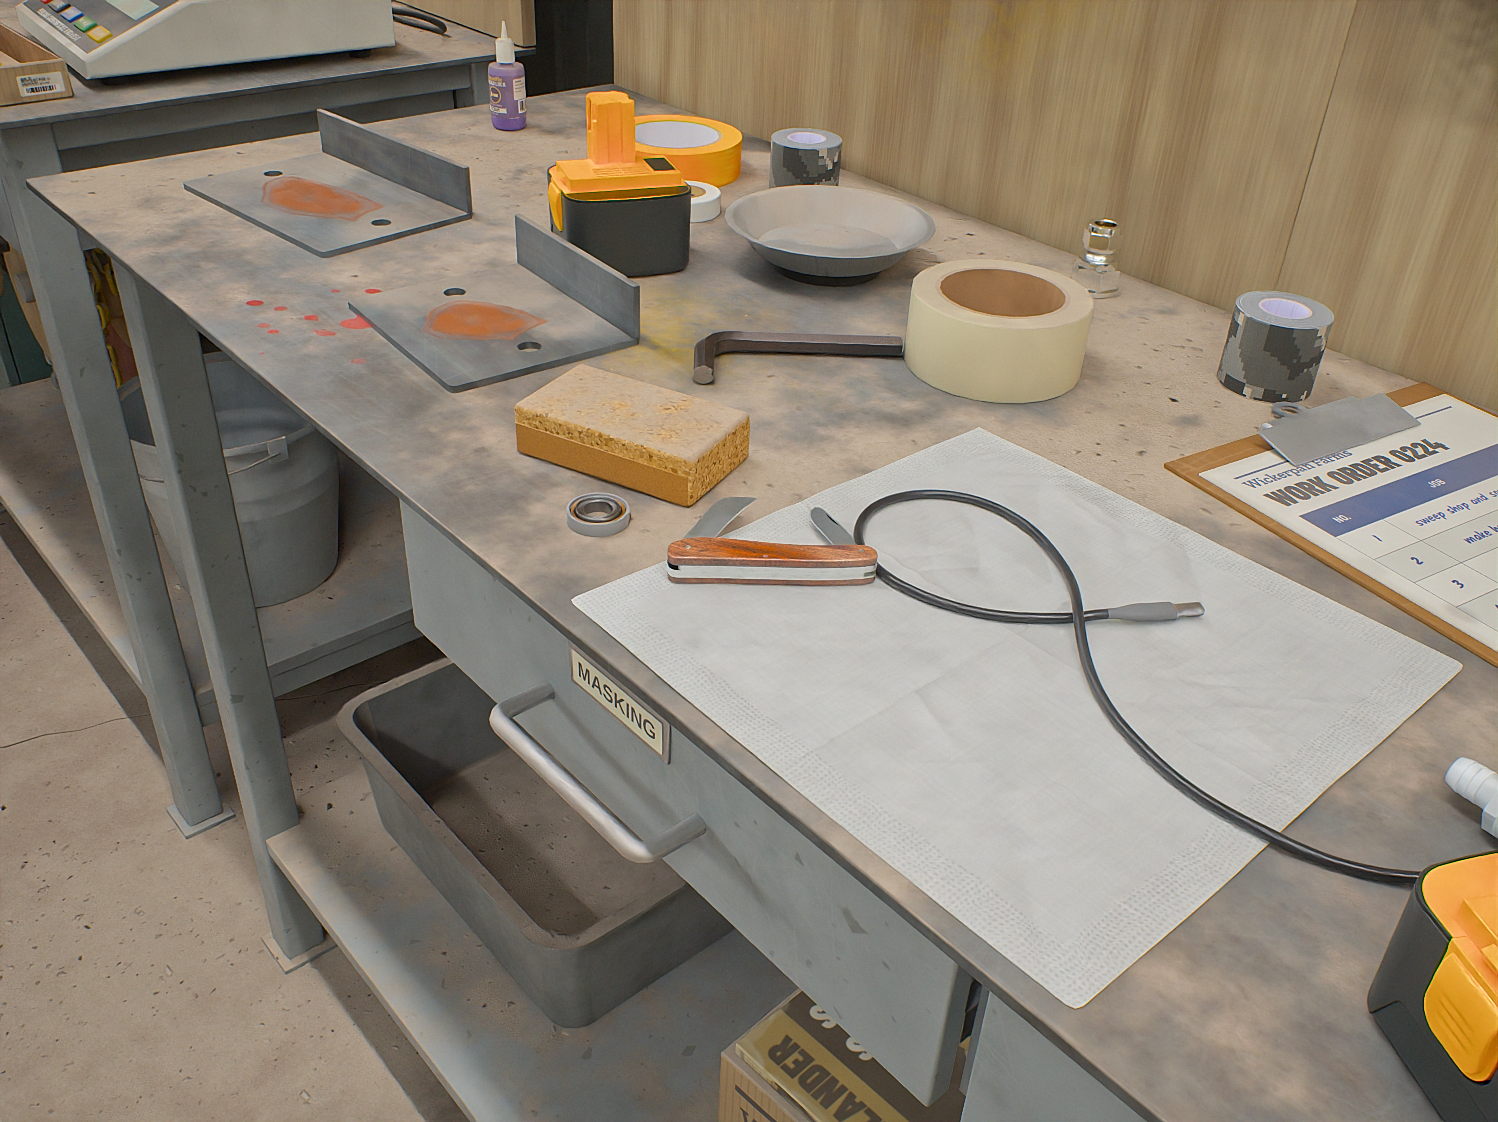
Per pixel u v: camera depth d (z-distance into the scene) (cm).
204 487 116.5
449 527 63.6
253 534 165.8
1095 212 96.5
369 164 105.6
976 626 58.3
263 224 95.5
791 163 102.4
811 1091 93.7
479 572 73.2
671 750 63.3
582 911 133.1
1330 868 47.3
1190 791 49.5
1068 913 44.9
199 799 165.6
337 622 171.9
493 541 62.7
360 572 181.6
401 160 102.3
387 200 100.7
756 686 54.2
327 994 147.5
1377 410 76.4
